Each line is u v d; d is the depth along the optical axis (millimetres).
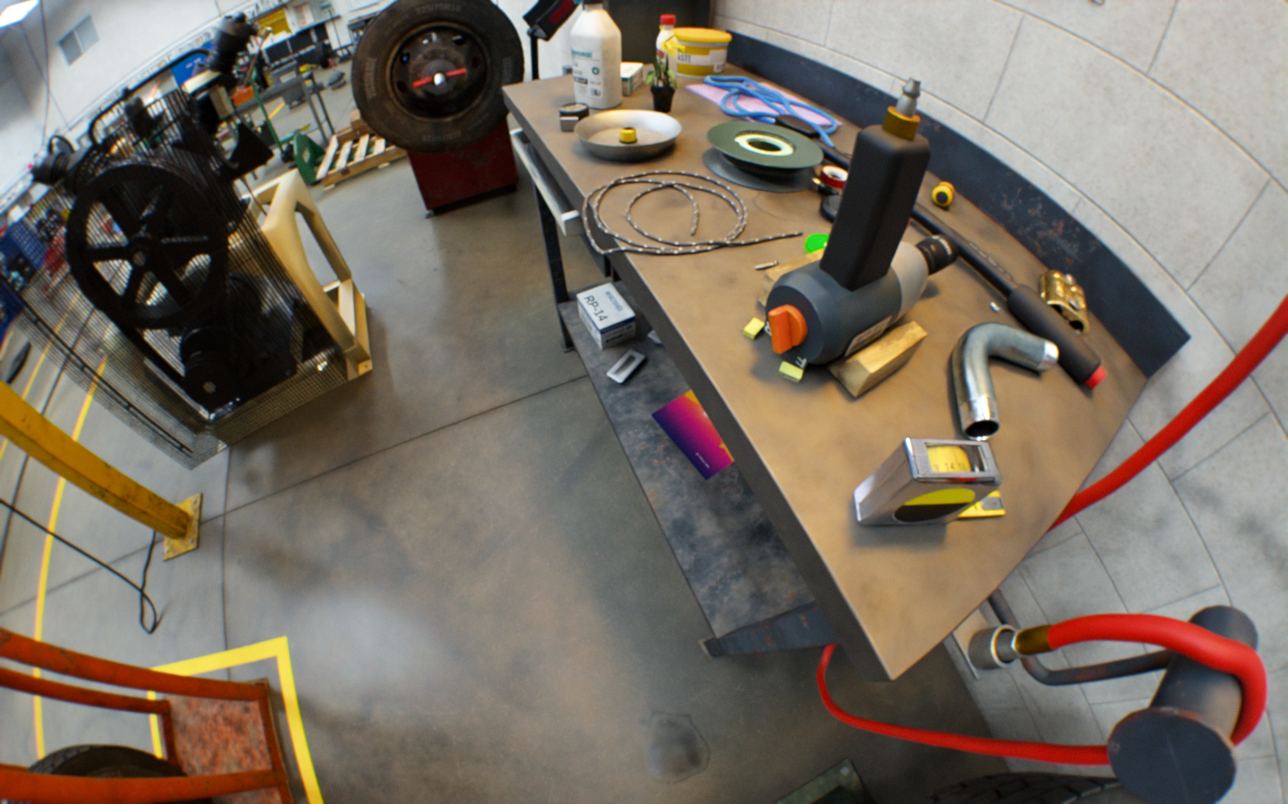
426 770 757
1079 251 384
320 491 1180
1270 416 169
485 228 1970
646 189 480
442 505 1178
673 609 1031
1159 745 67
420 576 1055
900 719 827
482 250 1863
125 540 960
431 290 1712
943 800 302
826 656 706
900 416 302
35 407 1320
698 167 518
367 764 739
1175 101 184
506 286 1711
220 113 674
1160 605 342
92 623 718
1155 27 154
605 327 1149
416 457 1265
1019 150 438
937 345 346
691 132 592
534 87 766
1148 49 180
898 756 769
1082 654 499
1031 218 438
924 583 230
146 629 785
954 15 407
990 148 484
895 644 210
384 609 992
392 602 1005
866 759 777
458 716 850
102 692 434
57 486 1015
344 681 861
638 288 404
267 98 2374
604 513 1179
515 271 1766
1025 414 303
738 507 958
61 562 803
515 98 724
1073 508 256
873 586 232
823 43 675
